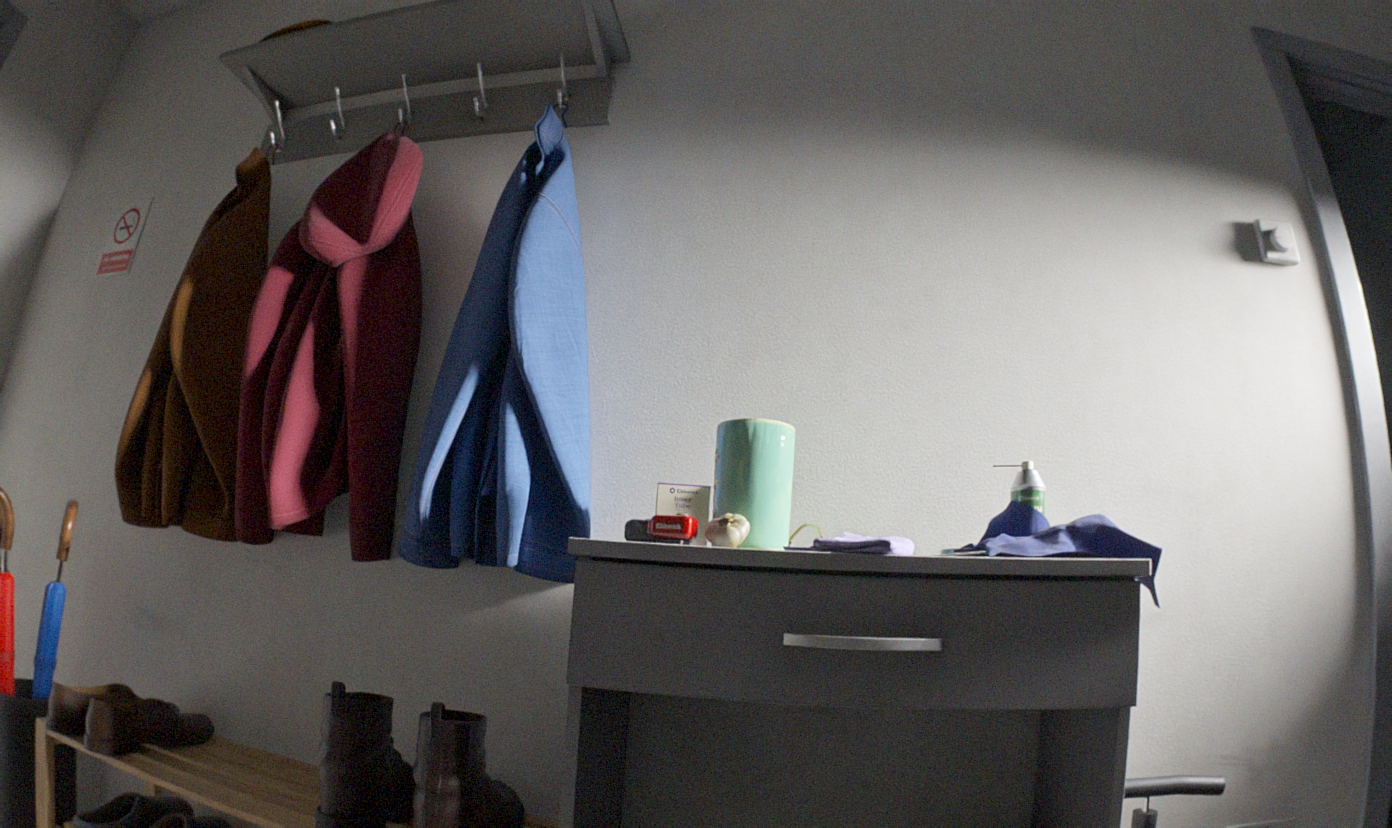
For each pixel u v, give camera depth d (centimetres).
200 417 109.1
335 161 134.3
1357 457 91.0
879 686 68.6
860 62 121.2
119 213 144.6
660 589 74.2
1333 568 88.0
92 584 120.9
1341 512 89.6
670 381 111.7
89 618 119.2
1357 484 90.0
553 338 103.8
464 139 129.8
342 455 106.9
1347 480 90.5
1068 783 75.4
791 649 70.8
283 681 109.6
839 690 69.1
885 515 102.2
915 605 70.0
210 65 152.6
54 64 140.2
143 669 114.4
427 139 130.3
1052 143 112.0
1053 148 111.8
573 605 75.1
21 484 131.1
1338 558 88.1
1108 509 97.1
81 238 146.2
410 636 108.3
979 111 115.4
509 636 106.0
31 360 139.7
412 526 100.3
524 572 100.3
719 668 71.4
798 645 69.3
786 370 109.4
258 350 104.6
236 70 125.7
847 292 110.9
